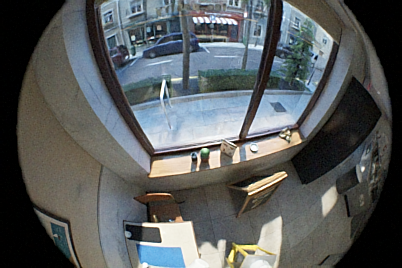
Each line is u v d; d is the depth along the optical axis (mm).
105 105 494
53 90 194
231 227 1282
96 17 188
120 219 721
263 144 1228
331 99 746
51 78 149
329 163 985
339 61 465
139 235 667
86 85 324
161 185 1381
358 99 428
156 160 1115
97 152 627
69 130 404
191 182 1452
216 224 1326
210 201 1561
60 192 216
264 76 671
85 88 320
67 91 255
